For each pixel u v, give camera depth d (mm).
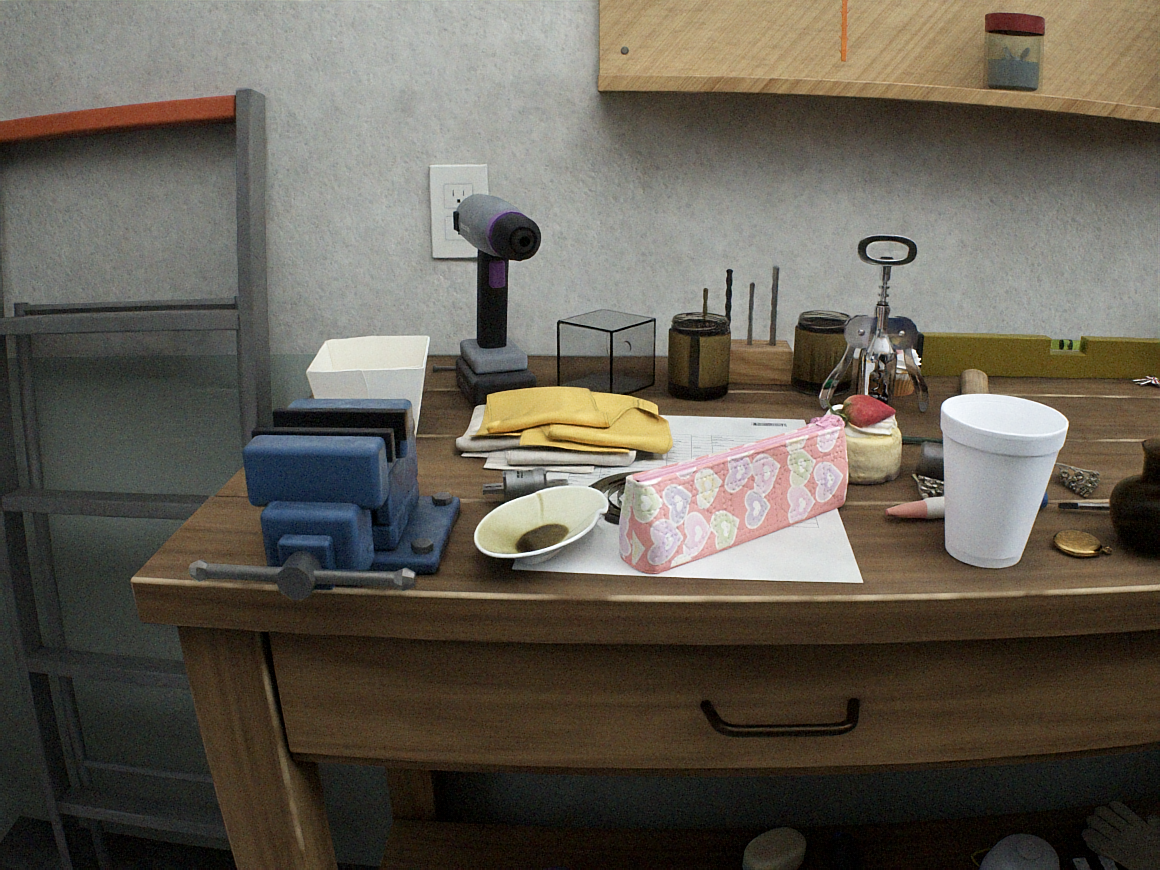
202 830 1199
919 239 1091
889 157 1061
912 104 1039
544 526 666
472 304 1147
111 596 1319
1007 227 1079
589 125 1069
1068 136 1036
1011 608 580
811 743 655
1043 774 1350
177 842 1486
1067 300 1104
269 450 530
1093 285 1095
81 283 1160
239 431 1218
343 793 1417
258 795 694
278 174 1104
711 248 1110
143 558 1293
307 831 724
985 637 588
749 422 907
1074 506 686
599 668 641
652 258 1117
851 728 612
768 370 1026
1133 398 977
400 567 616
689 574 615
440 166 1087
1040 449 564
